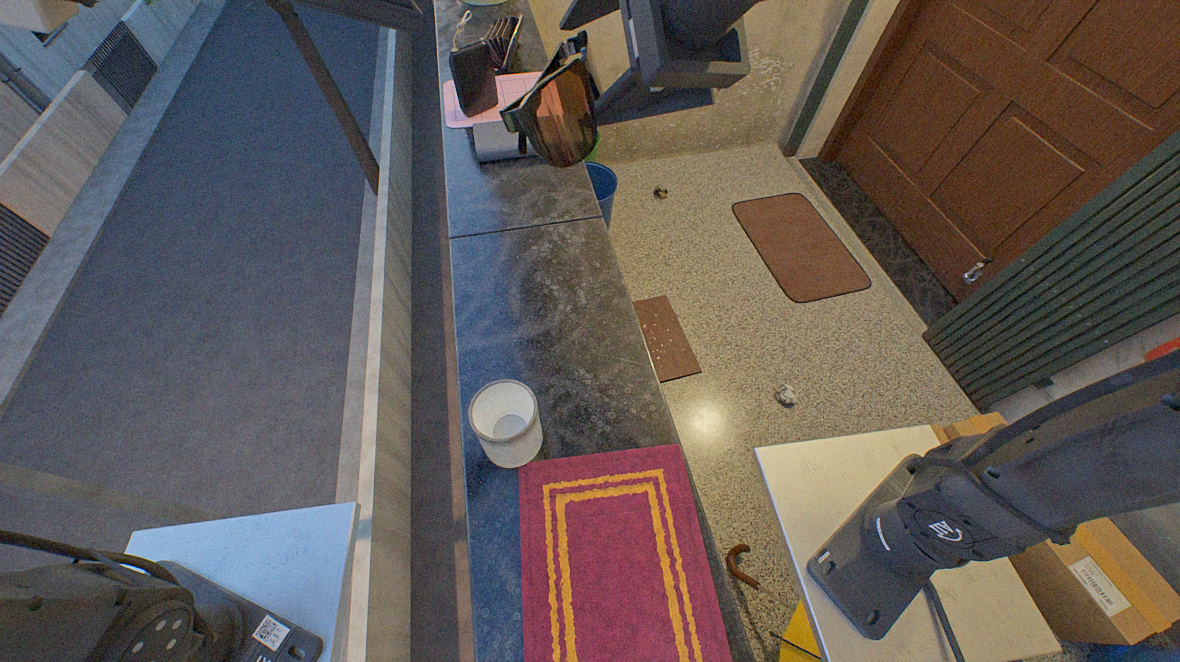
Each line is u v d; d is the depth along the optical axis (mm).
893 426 1453
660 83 261
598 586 413
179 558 410
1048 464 246
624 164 2203
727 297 1743
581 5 306
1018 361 1333
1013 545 292
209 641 327
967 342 1481
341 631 390
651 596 410
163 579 319
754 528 1272
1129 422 210
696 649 388
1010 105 1453
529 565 422
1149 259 1018
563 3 1565
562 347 563
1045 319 1244
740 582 1196
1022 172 1448
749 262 1849
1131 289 1057
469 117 844
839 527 432
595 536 437
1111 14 1182
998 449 288
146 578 300
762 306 1721
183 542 417
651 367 549
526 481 466
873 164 2020
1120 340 1106
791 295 1746
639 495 460
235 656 362
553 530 440
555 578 416
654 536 438
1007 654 380
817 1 1756
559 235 675
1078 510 247
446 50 995
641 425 507
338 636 384
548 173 758
